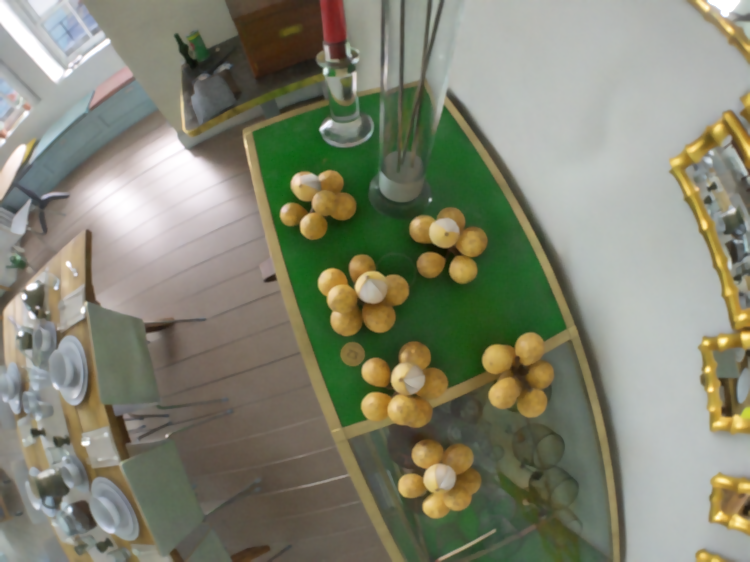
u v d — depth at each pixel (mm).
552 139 305
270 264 423
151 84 1124
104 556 492
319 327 366
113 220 1638
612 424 338
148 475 645
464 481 292
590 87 207
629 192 225
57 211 1697
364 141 429
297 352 1444
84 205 1688
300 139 431
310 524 1232
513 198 407
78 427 627
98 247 1591
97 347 644
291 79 927
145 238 1595
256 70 898
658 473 229
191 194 1657
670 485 202
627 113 181
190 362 1425
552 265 414
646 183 198
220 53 1008
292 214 369
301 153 425
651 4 83
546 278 380
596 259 313
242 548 1172
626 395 302
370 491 321
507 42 276
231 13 647
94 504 505
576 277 365
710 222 128
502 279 379
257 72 909
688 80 99
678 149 144
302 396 1395
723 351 133
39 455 573
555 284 377
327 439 1347
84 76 1305
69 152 1604
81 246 781
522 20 228
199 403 1204
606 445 322
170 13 783
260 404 1383
